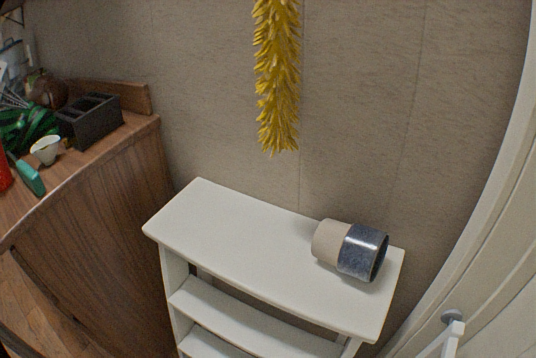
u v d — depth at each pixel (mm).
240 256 462
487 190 292
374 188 432
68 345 858
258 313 559
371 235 387
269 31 312
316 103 402
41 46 758
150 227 506
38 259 359
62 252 413
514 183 232
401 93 334
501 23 217
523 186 222
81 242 456
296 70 351
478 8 224
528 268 247
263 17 309
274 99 364
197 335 679
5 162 359
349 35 325
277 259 457
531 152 203
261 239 491
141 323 663
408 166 383
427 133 344
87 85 631
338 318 371
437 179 369
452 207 378
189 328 687
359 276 383
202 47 437
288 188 519
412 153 370
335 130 411
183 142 593
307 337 514
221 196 577
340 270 403
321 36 343
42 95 532
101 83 589
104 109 481
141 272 637
